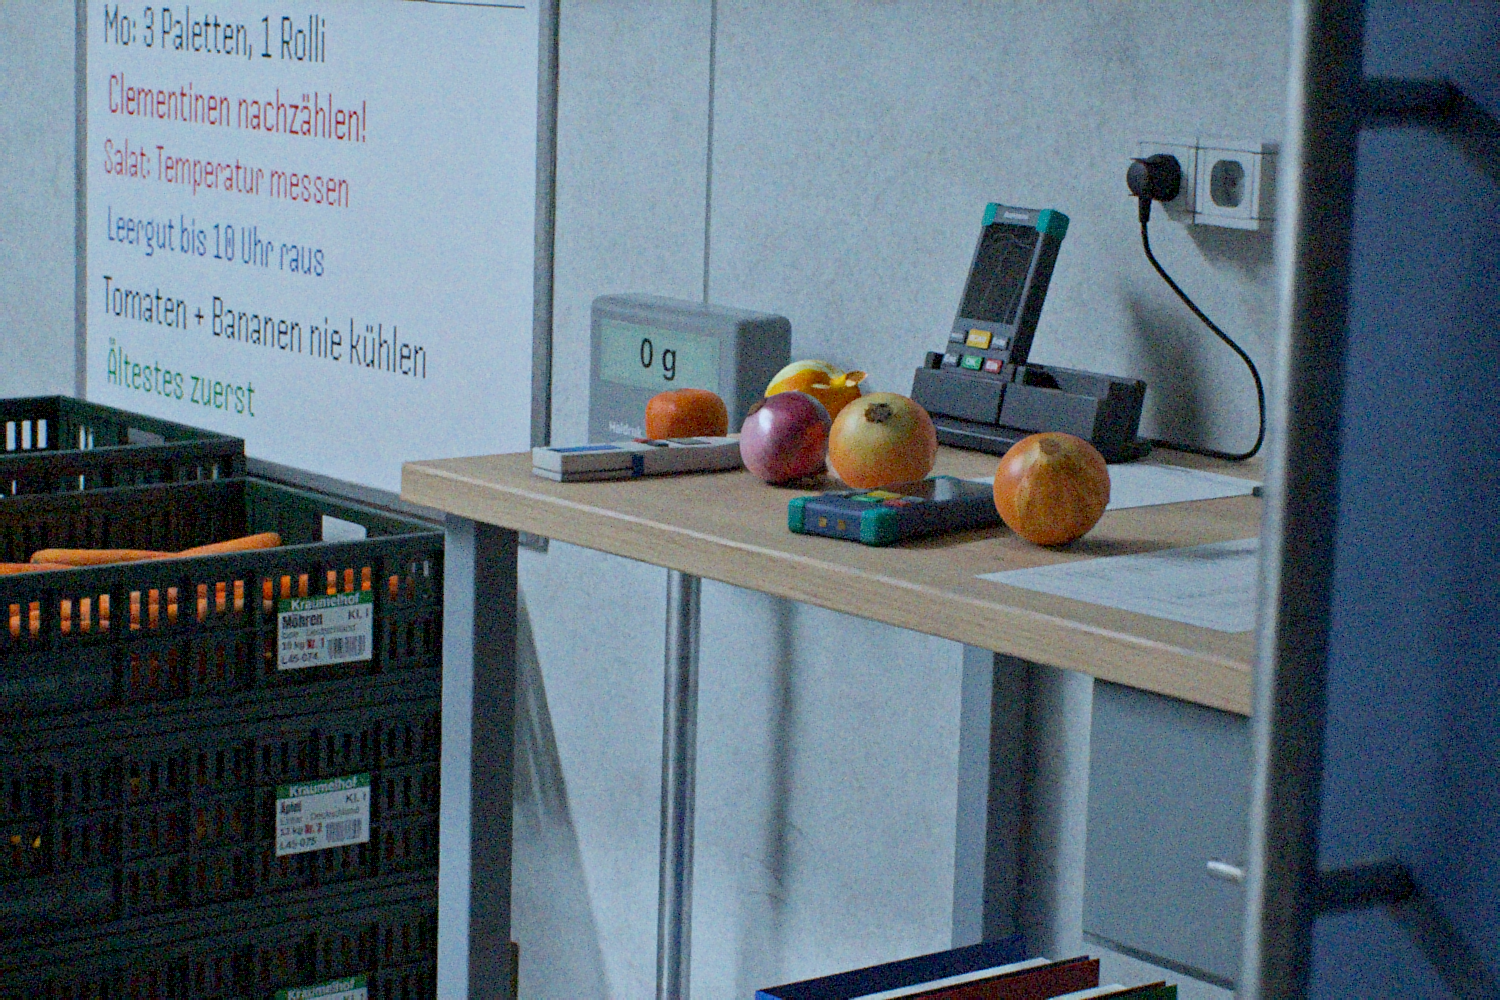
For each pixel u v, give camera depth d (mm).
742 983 3300
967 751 2958
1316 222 1123
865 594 2198
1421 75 1151
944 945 3078
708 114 3239
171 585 3306
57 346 4220
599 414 3210
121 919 3315
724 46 3214
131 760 3305
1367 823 1205
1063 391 2694
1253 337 2745
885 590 2184
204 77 3907
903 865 3111
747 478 2557
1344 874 1178
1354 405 1197
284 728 3396
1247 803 1163
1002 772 2948
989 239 2812
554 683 3494
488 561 2584
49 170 4202
